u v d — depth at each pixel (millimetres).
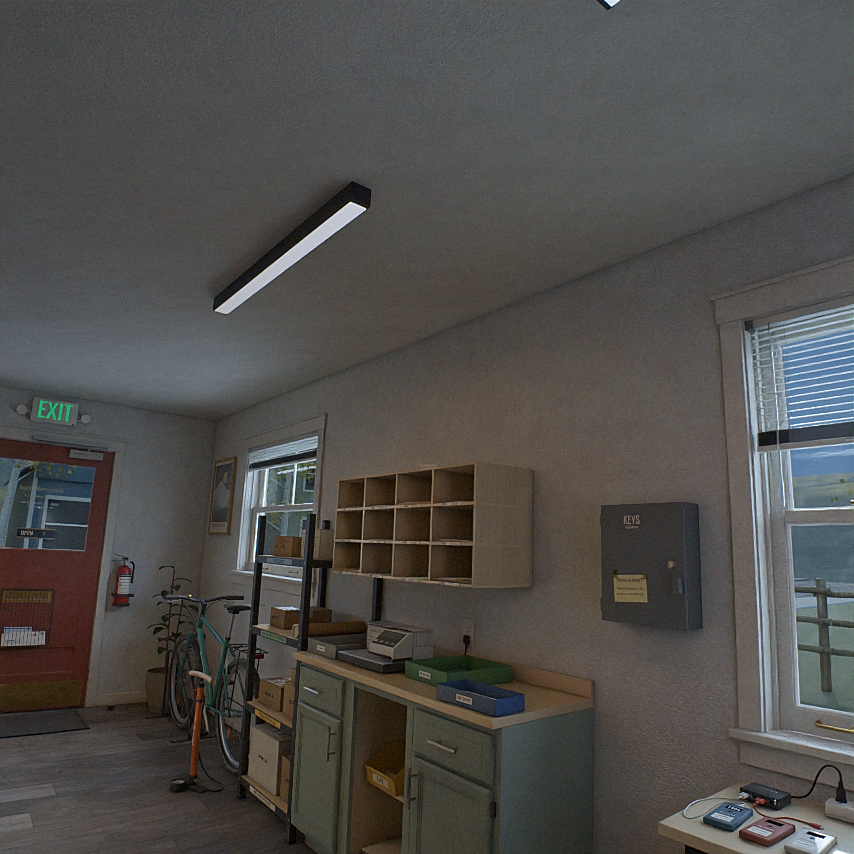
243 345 3402
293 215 2028
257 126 1587
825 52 1251
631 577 1918
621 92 1415
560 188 1817
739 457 1786
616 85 1394
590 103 1457
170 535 5179
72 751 3610
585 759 1995
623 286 2233
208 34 1287
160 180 1842
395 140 1629
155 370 3971
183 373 4021
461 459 2802
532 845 1796
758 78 1341
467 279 2467
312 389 4113
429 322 2954
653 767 1855
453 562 2442
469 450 2769
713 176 1715
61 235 2197
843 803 1366
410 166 1741
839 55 1256
